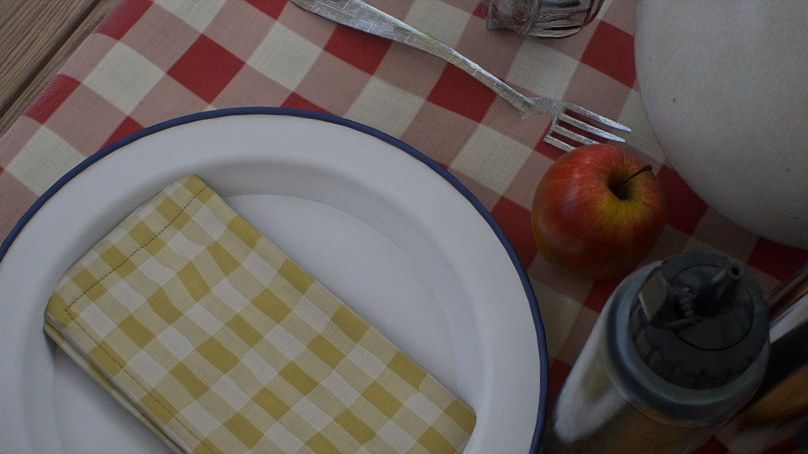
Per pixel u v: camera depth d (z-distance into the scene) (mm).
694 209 586
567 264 535
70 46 960
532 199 584
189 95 601
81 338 531
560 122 604
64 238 545
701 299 367
